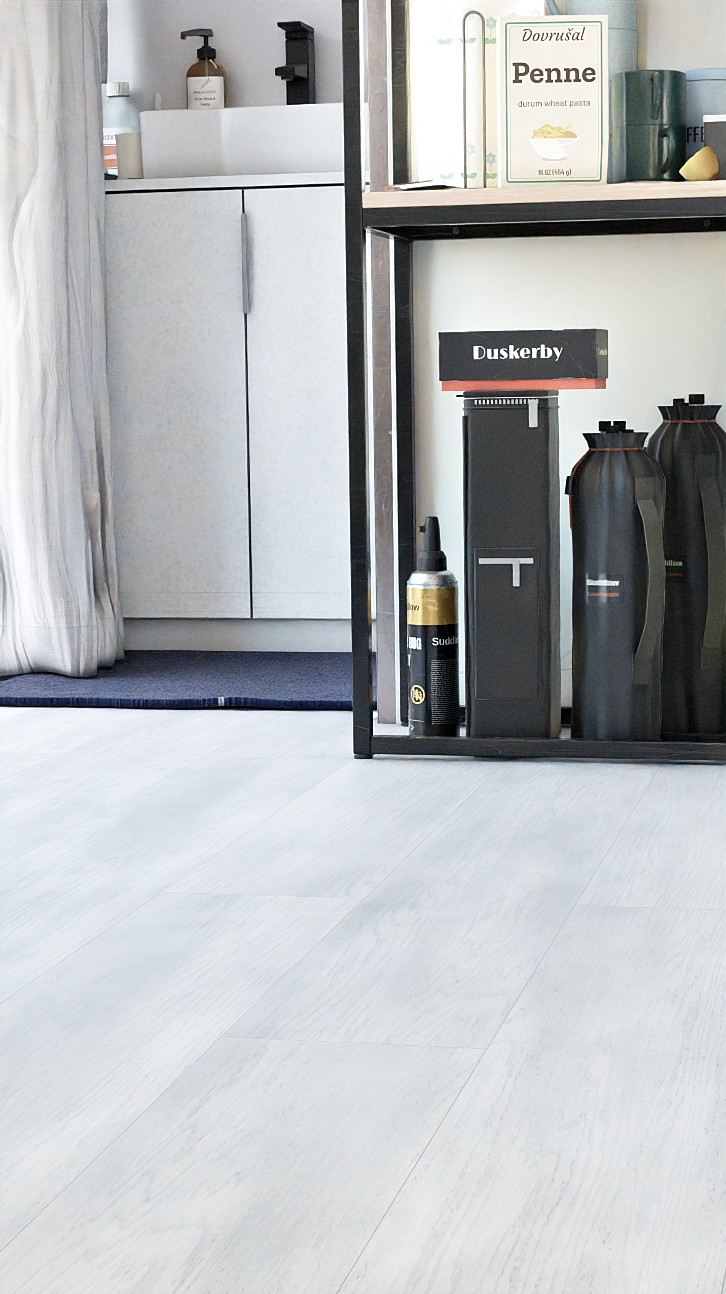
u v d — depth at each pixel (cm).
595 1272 118.5
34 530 359.3
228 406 392.0
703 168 271.8
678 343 301.8
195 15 429.0
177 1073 154.3
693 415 290.3
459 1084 150.9
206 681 357.7
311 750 292.7
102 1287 117.5
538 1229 124.7
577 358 277.6
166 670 373.0
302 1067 155.3
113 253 393.4
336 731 308.7
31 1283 118.2
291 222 386.4
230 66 428.6
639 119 281.2
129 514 397.7
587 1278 117.7
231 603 395.5
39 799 260.1
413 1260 120.5
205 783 269.1
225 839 235.1
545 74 274.8
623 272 302.3
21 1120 144.8
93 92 377.2
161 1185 132.5
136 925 197.6
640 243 301.5
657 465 284.2
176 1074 154.1
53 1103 148.2
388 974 179.7
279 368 389.4
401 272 305.8
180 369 393.1
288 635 396.5
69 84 367.1
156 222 391.2
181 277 391.3
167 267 391.7
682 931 192.4
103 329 379.2
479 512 281.5
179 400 393.7
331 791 262.4
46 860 225.9
